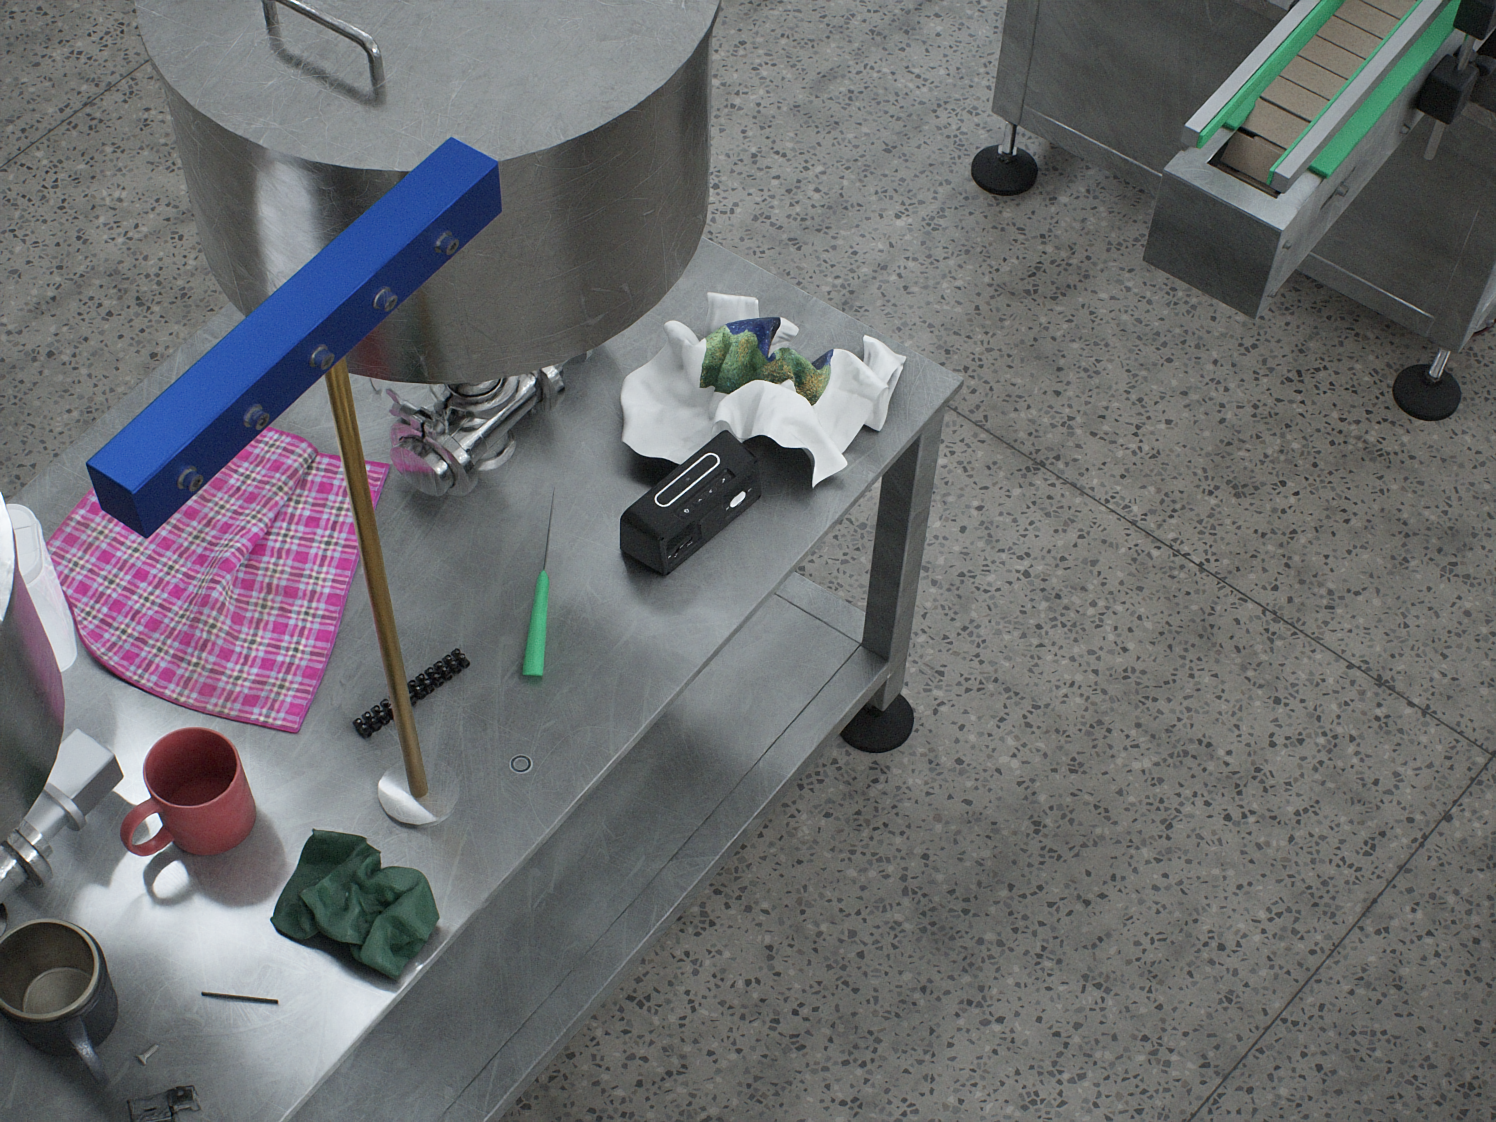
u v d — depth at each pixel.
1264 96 2.555
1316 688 3.176
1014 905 3.006
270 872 2.219
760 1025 2.916
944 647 3.194
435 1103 2.646
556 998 2.715
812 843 3.043
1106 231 3.564
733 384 2.466
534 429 2.481
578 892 2.783
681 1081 2.876
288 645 2.340
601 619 2.368
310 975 2.168
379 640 2.018
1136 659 3.192
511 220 1.874
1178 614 3.229
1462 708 3.165
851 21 3.769
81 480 2.435
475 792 2.268
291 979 2.166
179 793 2.254
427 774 2.267
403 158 1.800
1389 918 3.007
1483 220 3.085
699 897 3.001
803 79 3.703
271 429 2.467
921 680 3.167
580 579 2.391
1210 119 2.446
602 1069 2.881
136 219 3.532
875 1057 2.899
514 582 2.387
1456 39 2.681
